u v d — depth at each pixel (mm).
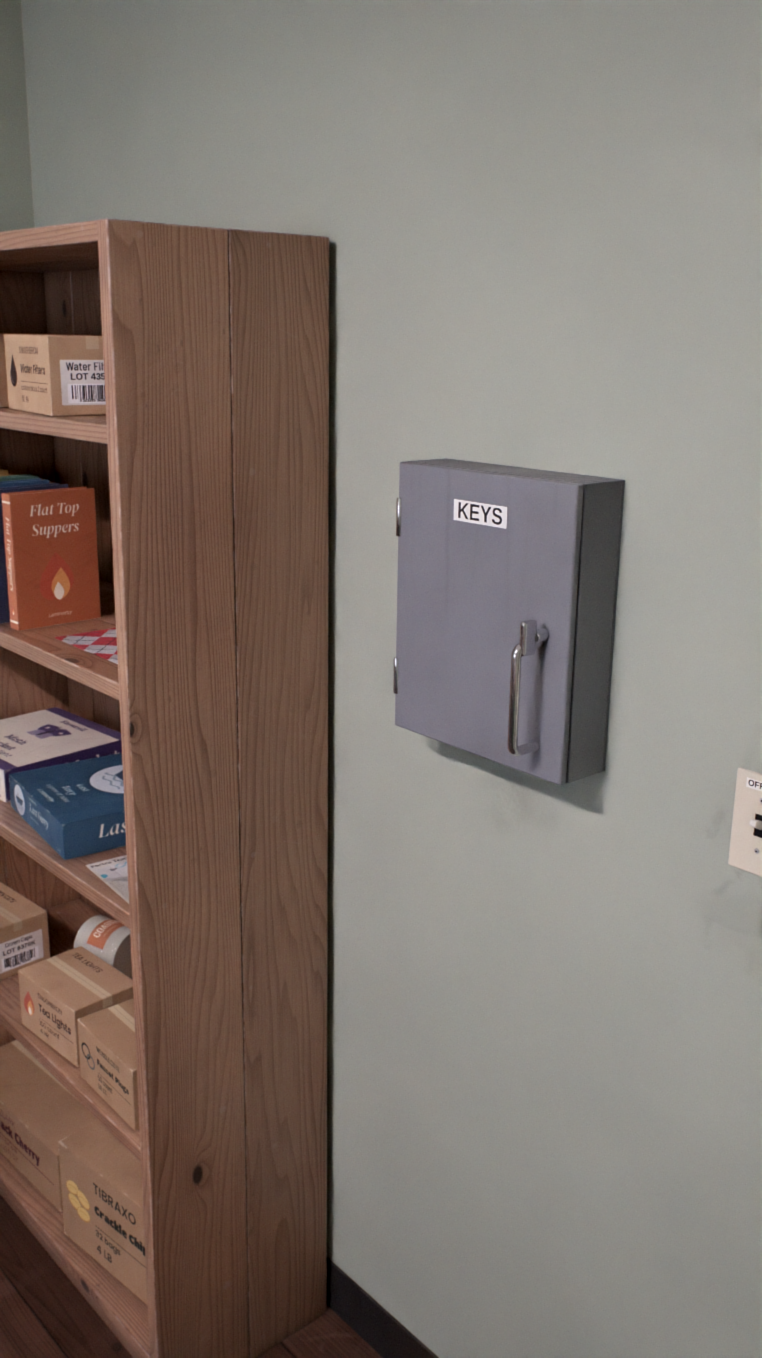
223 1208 1951
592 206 1361
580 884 1551
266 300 1636
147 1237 1874
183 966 1788
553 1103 1659
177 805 1717
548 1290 1733
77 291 2223
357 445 1738
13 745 2257
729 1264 1470
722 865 1378
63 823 1902
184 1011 1808
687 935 1434
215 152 1876
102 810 1957
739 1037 1401
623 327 1357
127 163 2070
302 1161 2052
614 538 1400
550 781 1444
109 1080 1934
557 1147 1668
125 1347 2095
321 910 1954
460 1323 1908
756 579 1283
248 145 1811
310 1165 2068
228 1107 1910
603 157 1339
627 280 1342
